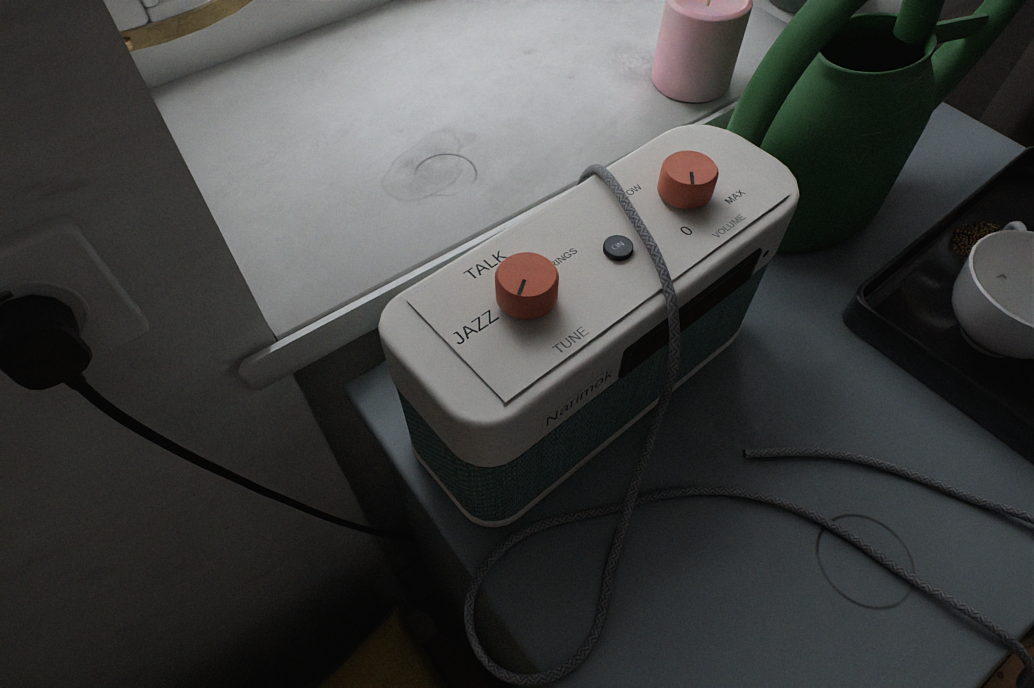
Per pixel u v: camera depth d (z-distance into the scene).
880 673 0.364
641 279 0.346
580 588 0.390
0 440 0.359
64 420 0.376
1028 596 0.387
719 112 0.564
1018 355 0.442
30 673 0.520
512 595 0.388
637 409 0.431
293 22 0.622
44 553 0.439
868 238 0.549
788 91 0.413
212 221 0.347
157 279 0.351
